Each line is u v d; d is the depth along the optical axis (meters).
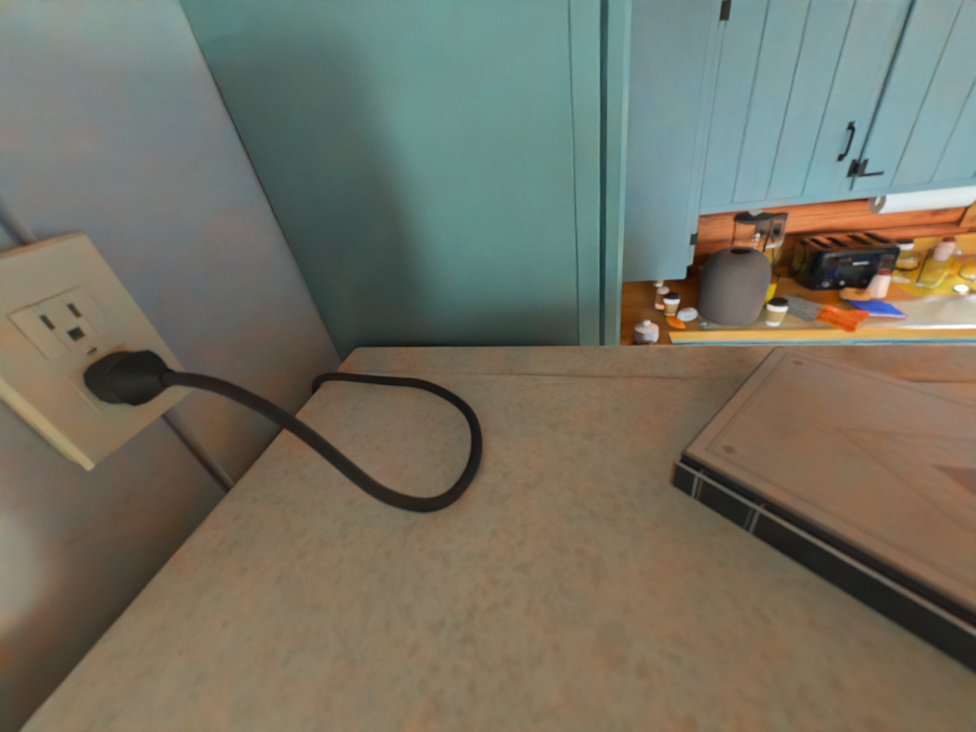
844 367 0.228
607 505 0.201
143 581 0.254
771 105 1.337
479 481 0.229
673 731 0.128
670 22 0.836
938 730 0.118
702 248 1.972
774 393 0.220
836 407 0.204
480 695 0.145
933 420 0.187
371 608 0.178
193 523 0.287
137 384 0.204
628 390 0.273
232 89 0.309
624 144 0.283
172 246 0.276
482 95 0.266
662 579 0.167
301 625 0.177
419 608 0.175
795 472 0.177
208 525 0.237
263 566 0.206
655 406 0.255
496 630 0.162
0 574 0.192
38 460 0.207
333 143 0.313
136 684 0.169
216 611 0.190
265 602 0.190
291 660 0.166
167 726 0.154
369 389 0.332
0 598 0.192
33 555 0.204
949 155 1.292
